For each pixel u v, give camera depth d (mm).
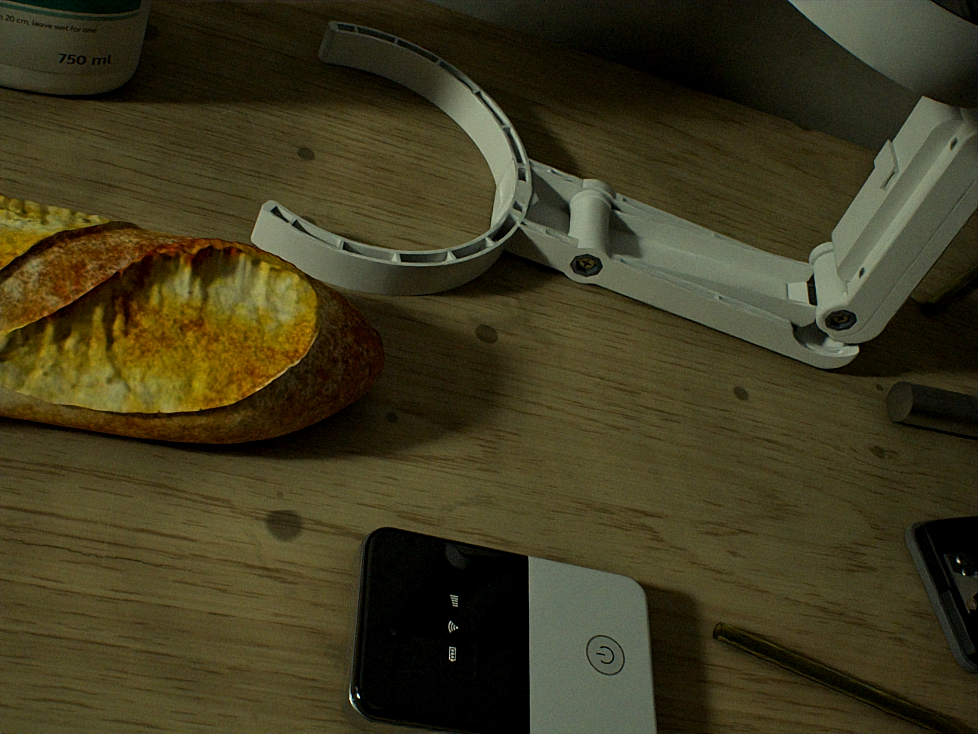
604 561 401
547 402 435
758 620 411
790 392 492
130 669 316
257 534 356
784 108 640
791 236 562
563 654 355
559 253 470
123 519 342
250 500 362
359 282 428
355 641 335
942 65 332
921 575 455
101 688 310
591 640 362
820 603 428
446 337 435
